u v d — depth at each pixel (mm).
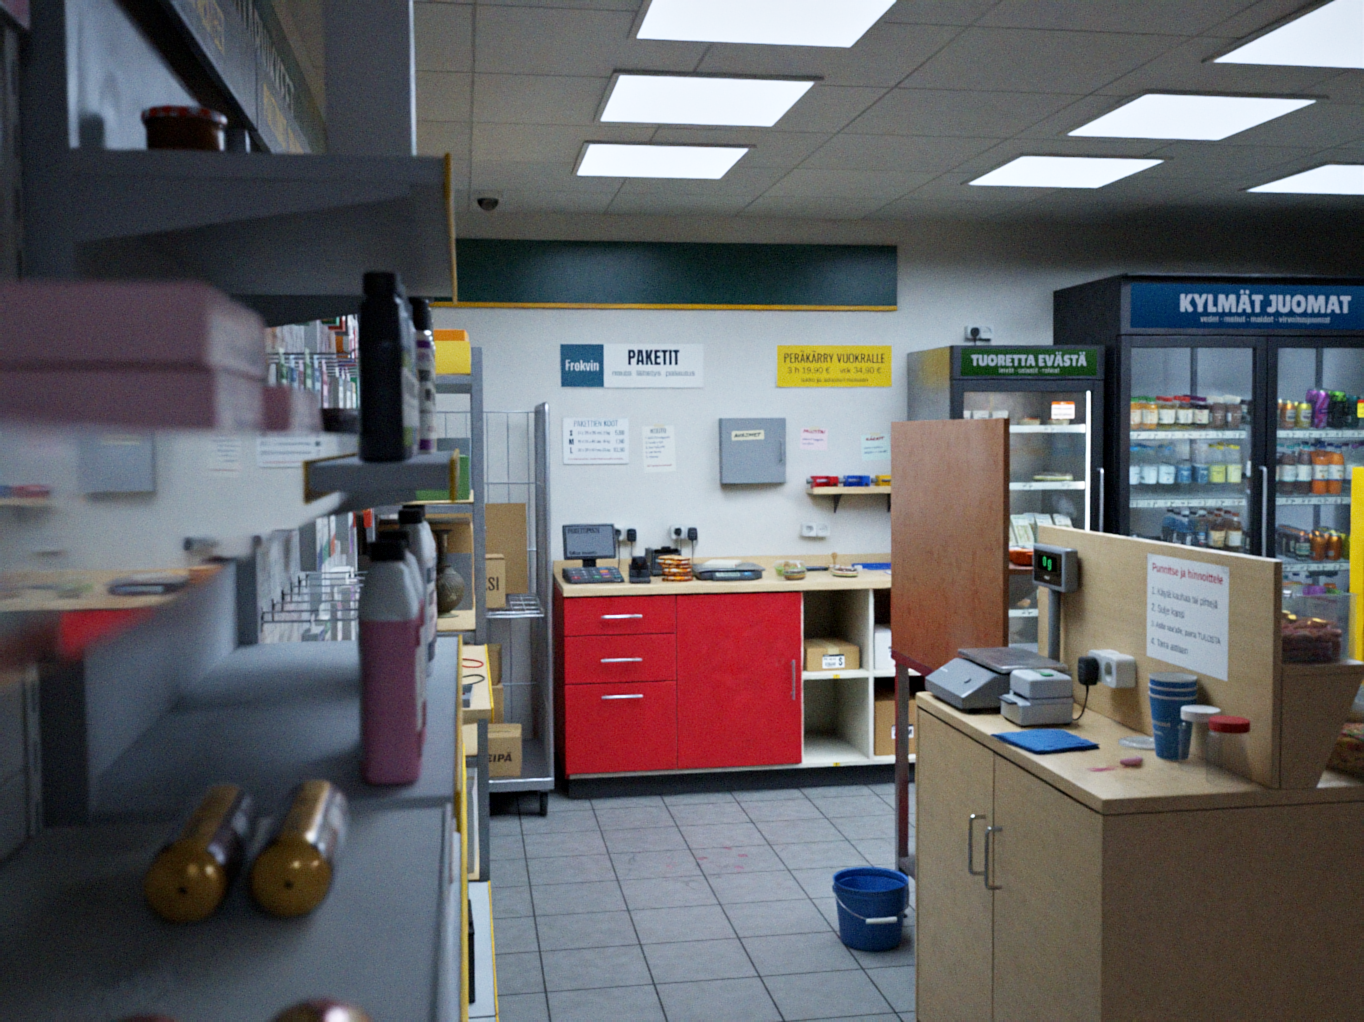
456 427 6099
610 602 5638
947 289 6441
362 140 1253
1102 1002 2341
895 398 6426
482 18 3257
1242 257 6679
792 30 3339
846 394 6386
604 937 4145
